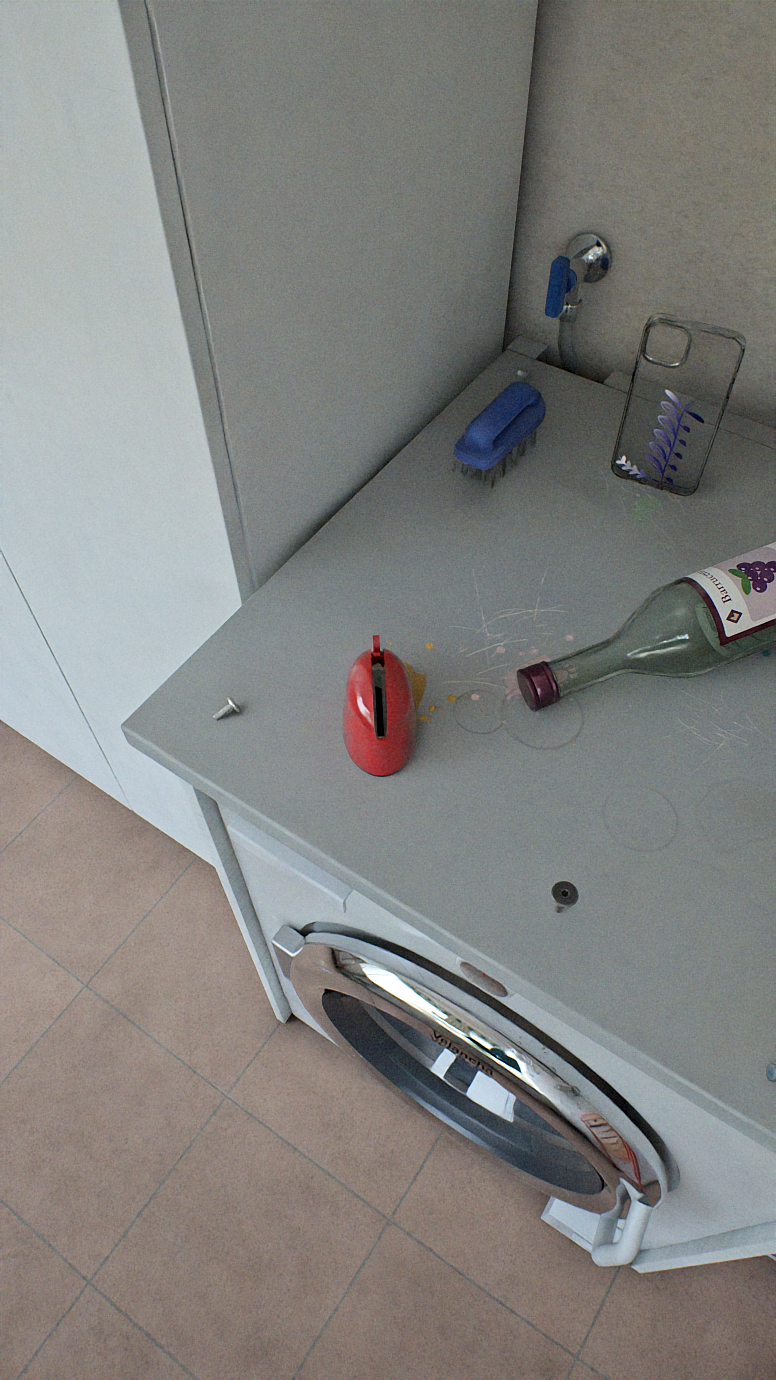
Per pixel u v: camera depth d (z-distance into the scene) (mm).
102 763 1422
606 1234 876
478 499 801
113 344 600
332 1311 1146
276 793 620
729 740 646
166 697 670
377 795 619
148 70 435
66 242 551
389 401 810
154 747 644
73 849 1553
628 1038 520
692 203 760
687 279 811
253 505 700
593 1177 866
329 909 834
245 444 653
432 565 752
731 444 849
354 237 647
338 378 719
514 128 770
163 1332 1130
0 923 1470
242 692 672
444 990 751
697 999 533
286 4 486
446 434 857
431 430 861
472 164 739
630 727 653
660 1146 794
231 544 702
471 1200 1226
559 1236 1198
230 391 609
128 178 481
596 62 723
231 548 704
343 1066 1336
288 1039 1360
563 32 721
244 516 696
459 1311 1146
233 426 631
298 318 636
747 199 732
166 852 1550
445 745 644
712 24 656
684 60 685
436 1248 1190
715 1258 879
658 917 565
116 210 504
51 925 1469
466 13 631
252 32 476
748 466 830
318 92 543
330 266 639
